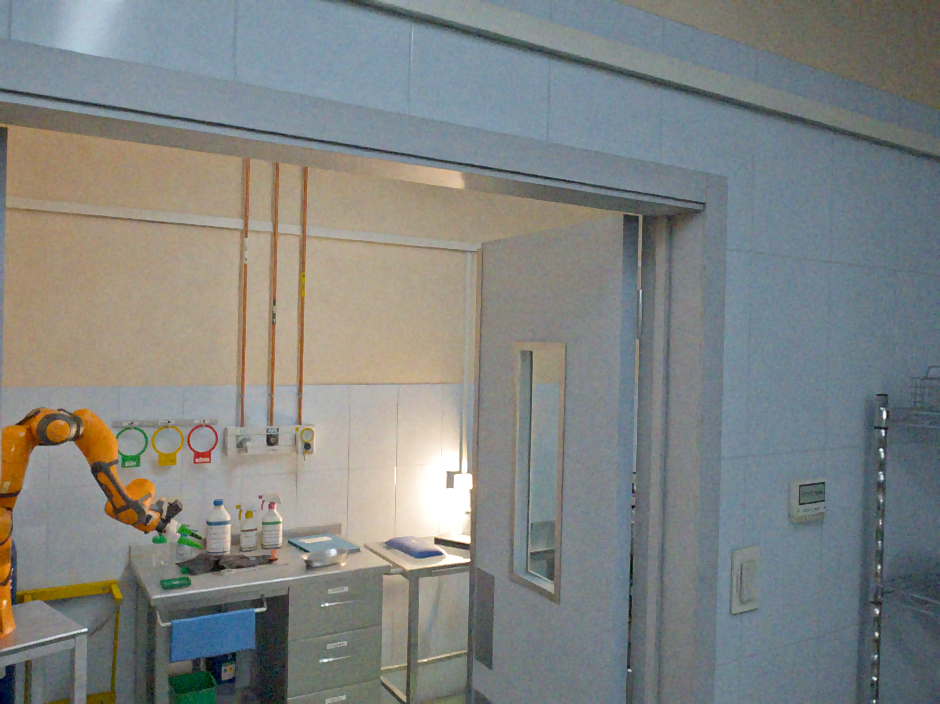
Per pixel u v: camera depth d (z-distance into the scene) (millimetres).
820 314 1621
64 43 885
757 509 1528
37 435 2361
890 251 1751
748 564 1493
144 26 930
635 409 4577
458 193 3926
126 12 919
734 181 1476
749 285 1503
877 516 1672
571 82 1268
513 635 1870
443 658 3787
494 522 1958
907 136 1740
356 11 1071
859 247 1689
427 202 3835
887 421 1658
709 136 1438
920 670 1852
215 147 1042
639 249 4572
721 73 1420
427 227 3837
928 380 1703
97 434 2502
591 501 1616
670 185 1374
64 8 885
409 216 3785
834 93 1634
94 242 3064
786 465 1572
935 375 1859
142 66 920
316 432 3557
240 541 3279
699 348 1432
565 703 1682
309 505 3545
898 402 1779
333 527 3593
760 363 1524
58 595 2982
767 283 1531
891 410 1650
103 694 3083
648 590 1517
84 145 3039
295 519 3513
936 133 1844
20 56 854
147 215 3143
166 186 3201
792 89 1561
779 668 1574
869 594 1680
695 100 1418
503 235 4072
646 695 1515
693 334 1445
